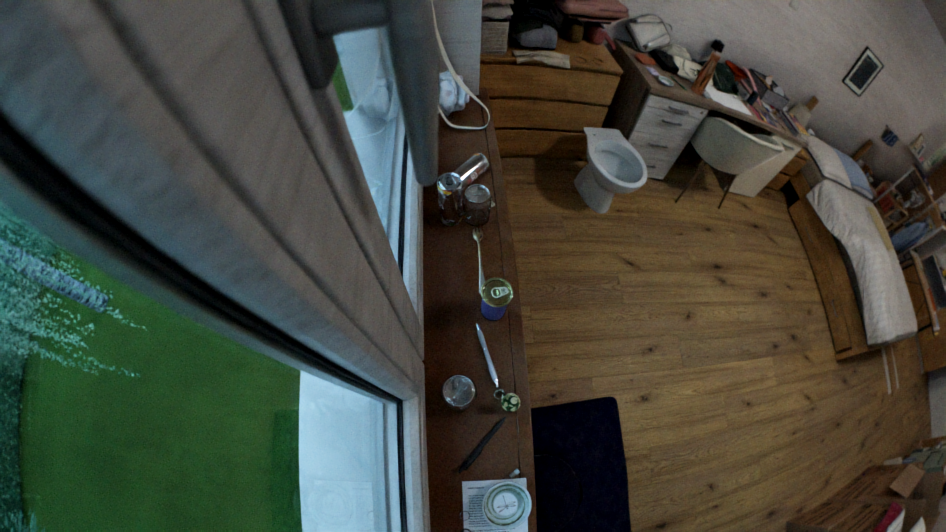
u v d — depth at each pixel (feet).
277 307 0.431
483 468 2.034
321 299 0.505
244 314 0.413
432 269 2.437
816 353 5.269
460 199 2.276
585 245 6.049
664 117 4.766
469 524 1.928
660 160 5.912
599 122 5.462
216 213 0.249
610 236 6.111
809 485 4.369
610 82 4.501
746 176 5.806
